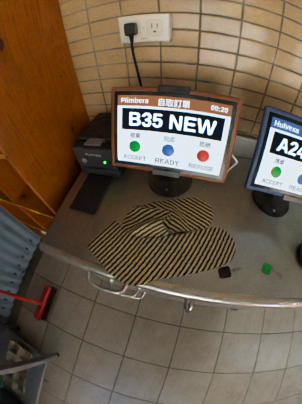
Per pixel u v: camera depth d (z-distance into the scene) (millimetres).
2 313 801
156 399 615
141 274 327
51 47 282
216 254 341
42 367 603
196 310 964
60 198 502
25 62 238
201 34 267
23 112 292
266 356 696
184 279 321
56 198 483
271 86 312
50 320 927
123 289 376
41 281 1093
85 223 404
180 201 423
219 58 305
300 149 249
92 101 496
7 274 902
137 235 371
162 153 337
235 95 372
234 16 204
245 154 494
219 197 427
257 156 287
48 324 908
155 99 285
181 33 277
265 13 167
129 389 664
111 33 300
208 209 405
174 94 272
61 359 763
